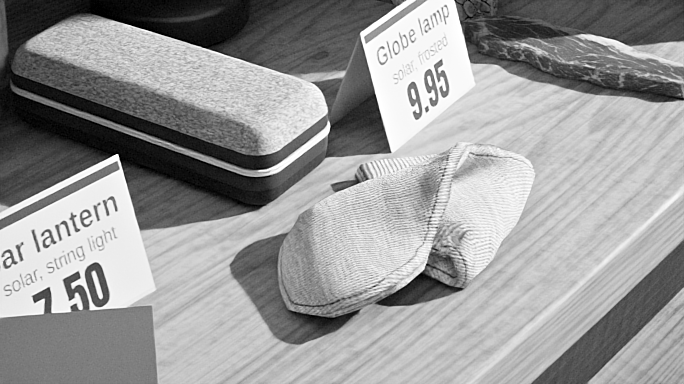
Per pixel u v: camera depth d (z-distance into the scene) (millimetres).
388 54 830
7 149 832
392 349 691
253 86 799
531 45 913
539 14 969
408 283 733
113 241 711
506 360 693
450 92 874
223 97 790
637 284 847
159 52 829
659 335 1291
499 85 893
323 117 800
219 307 717
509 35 923
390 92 831
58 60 826
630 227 772
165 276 737
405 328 704
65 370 615
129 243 717
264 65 912
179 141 790
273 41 937
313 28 952
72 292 696
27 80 833
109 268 710
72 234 696
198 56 825
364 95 873
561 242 761
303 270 721
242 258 750
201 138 781
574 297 730
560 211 784
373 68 820
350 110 867
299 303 709
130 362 618
